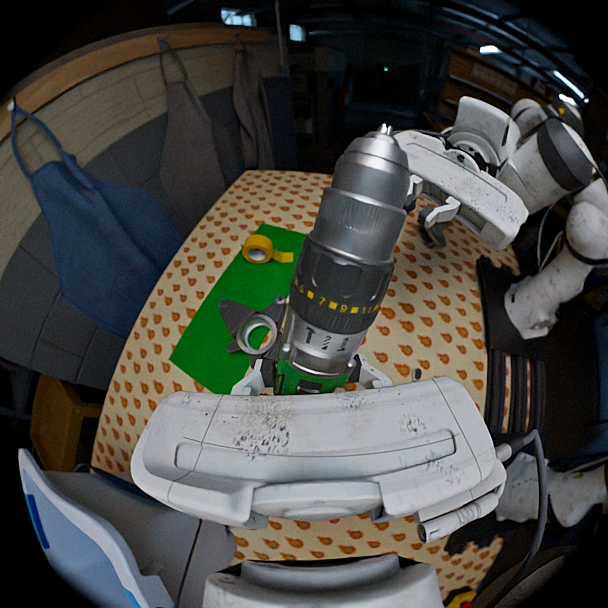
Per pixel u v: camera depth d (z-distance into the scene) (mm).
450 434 77
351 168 75
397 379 416
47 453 244
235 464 74
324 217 90
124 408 393
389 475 64
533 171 127
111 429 359
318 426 92
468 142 156
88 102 173
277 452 80
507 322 402
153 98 367
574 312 1146
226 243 632
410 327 469
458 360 419
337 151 2541
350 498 51
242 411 102
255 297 526
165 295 555
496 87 550
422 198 711
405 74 4474
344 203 80
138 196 519
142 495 167
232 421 95
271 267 568
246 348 416
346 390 414
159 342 484
